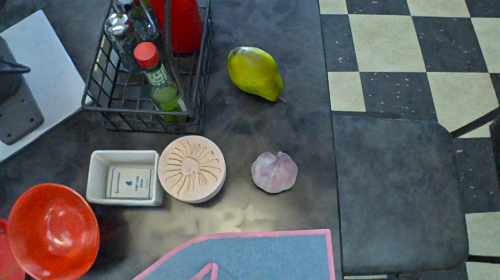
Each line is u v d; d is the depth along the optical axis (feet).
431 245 2.210
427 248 2.204
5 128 1.459
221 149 1.484
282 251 1.340
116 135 1.509
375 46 4.500
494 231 3.684
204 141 1.301
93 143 1.498
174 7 1.282
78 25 1.715
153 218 1.390
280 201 1.410
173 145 1.296
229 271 1.316
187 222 1.384
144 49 1.038
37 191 1.188
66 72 1.587
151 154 1.317
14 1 1.783
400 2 4.759
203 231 1.372
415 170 2.389
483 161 3.962
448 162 2.400
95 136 1.509
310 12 1.722
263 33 1.679
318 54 1.638
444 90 4.282
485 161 3.961
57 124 1.510
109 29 1.284
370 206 2.312
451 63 4.418
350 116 2.570
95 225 1.170
